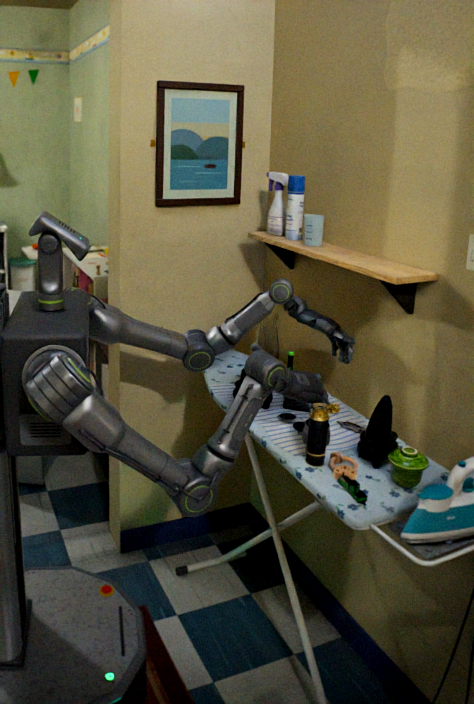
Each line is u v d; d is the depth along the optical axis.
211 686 1.618
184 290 2.136
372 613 1.673
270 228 1.993
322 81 1.835
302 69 1.934
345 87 1.729
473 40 1.278
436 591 1.428
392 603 1.589
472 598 1.220
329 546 1.886
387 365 1.611
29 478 2.669
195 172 2.062
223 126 2.069
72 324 1.250
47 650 1.466
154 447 1.222
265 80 2.105
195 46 1.990
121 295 2.052
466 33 1.295
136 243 2.039
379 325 1.638
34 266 5.282
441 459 1.422
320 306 1.906
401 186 1.533
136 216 2.022
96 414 1.100
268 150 2.159
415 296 1.501
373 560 1.673
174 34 1.956
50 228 1.281
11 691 1.328
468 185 1.322
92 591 1.697
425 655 1.455
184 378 2.200
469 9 1.280
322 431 1.315
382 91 1.580
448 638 1.381
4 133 5.317
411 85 1.474
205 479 1.250
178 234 2.089
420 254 1.479
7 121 5.307
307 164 1.940
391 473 1.248
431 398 1.455
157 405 2.180
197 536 2.342
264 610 1.930
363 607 1.714
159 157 1.993
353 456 1.376
